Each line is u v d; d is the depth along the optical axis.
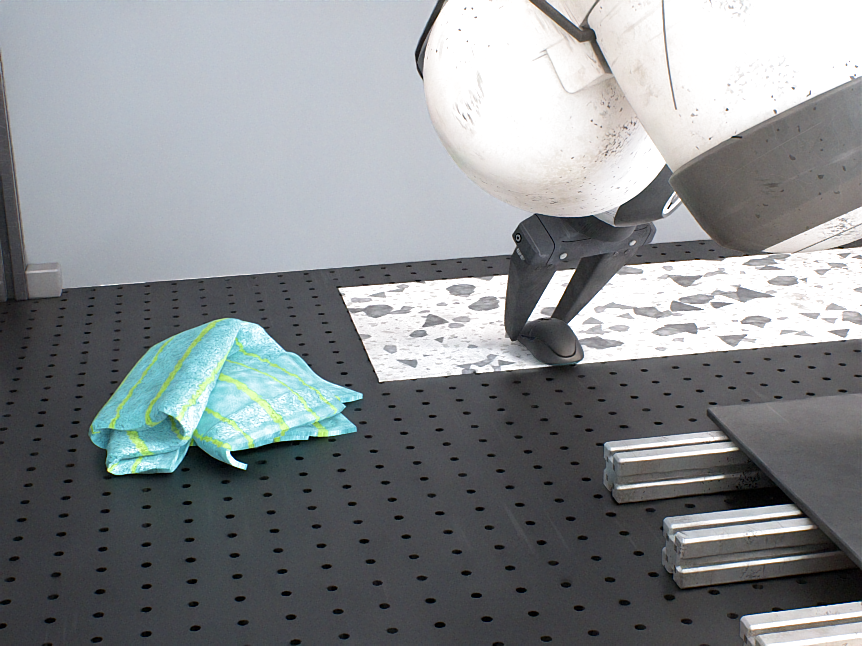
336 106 1.327
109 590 0.779
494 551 0.811
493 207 1.387
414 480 0.905
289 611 0.752
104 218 1.319
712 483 0.871
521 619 0.738
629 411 1.007
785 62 0.443
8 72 1.263
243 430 0.936
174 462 0.926
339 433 0.979
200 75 1.295
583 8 0.495
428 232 1.383
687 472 0.871
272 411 0.958
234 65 1.298
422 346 1.145
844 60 0.442
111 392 1.069
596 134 0.534
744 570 0.766
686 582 0.761
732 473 0.874
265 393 0.970
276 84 1.310
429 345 1.147
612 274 1.116
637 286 1.287
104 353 1.154
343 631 0.731
